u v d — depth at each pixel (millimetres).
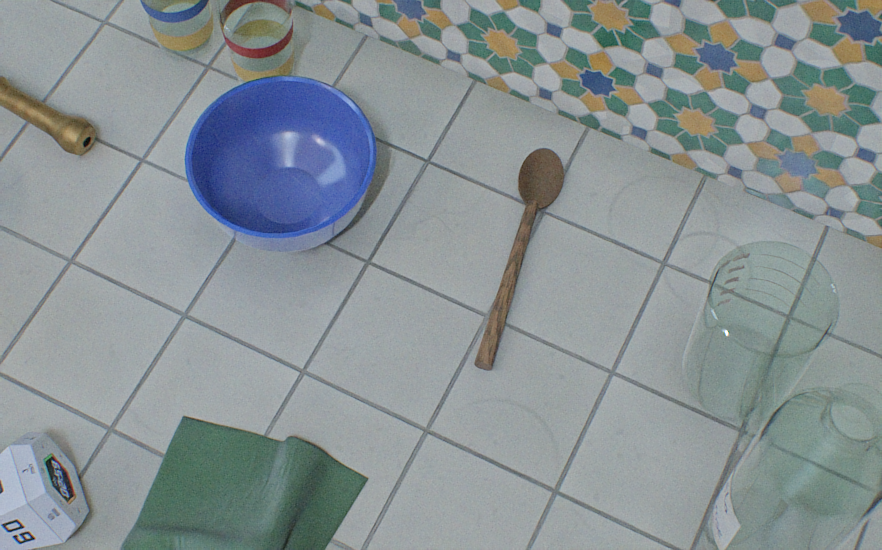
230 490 932
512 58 1047
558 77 1040
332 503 930
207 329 991
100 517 925
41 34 1114
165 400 965
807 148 970
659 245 1027
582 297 1006
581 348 987
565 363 981
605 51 987
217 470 940
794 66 906
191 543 892
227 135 1029
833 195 1001
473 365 980
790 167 997
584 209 1041
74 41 1111
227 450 947
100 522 923
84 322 993
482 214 1038
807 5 855
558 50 1012
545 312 1000
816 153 970
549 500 933
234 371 976
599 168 1058
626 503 933
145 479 938
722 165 1034
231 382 972
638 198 1046
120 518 925
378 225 1033
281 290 1007
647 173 1056
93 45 1109
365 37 1115
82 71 1097
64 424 956
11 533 875
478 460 946
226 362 979
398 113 1080
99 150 1062
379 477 940
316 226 955
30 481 864
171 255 1019
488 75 1081
